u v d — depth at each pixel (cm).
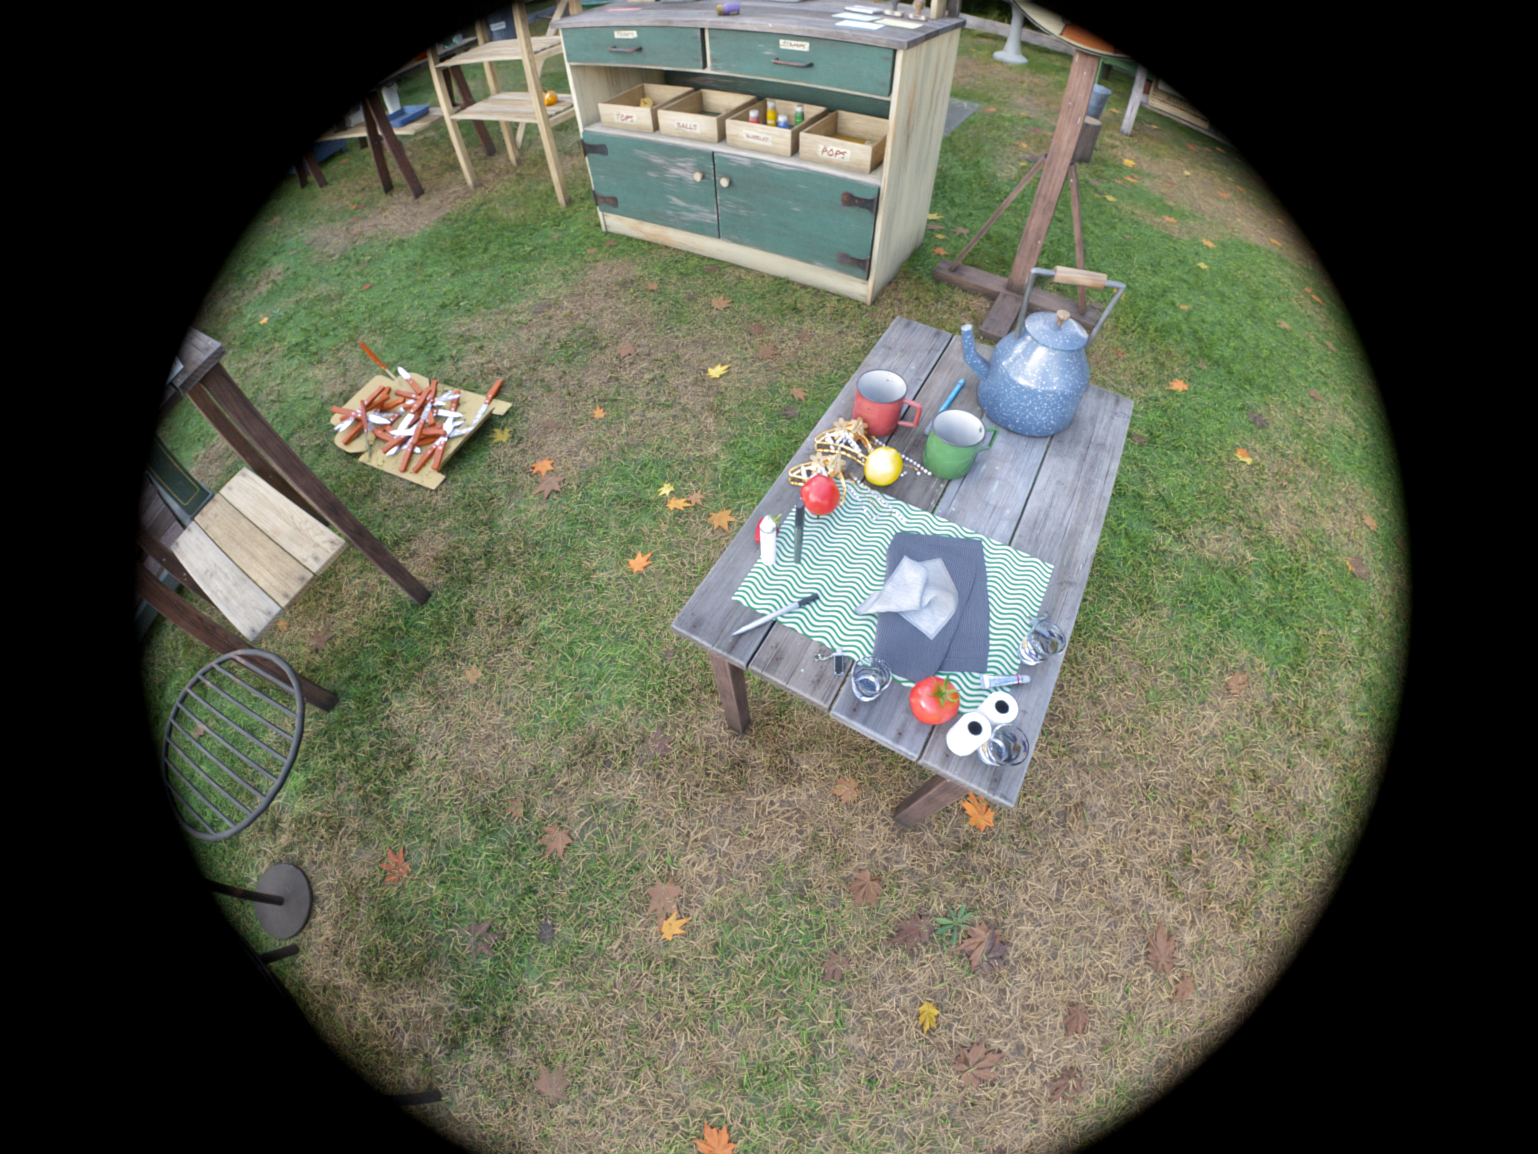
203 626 93.1
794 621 80.2
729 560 85.8
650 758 125.2
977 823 117.4
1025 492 92.1
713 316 208.6
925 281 218.7
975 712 71.9
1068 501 91.2
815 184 181.8
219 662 77.6
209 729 71.6
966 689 74.7
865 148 169.7
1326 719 124.6
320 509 108.6
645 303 214.1
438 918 107.1
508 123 274.4
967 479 93.6
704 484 165.7
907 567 82.2
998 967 102.9
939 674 75.9
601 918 108.3
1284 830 112.0
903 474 94.3
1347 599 143.5
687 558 152.3
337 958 101.8
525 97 248.6
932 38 145.1
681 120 190.3
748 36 150.3
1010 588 82.6
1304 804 115.0
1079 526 88.5
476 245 243.1
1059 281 80.8
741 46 153.9
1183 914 105.5
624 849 115.5
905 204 196.0
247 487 128.2
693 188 205.1
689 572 150.5
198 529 121.7
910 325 115.4
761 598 82.2
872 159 173.1
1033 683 75.2
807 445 97.9
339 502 112.1
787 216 196.6
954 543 86.5
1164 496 162.5
